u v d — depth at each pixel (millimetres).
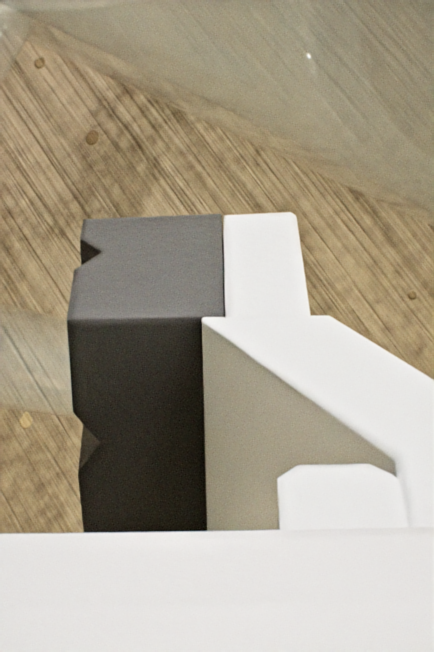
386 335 262
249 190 280
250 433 81
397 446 69
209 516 90
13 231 306
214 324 82
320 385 75
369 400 73
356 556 50
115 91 299
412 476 67
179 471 89
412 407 73
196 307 84
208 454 87
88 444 90
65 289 297
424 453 68
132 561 50
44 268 300
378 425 71
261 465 81
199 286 87
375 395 74
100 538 52
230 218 95
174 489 90
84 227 95
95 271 89
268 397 78
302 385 75
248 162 281
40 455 293
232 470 85
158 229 94
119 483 89
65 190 301
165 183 290
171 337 84
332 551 51
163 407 87
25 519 292
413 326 259
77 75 305
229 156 284
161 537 52
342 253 269
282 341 80
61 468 290
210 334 82
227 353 81
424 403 73
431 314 258
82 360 85
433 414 72
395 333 261
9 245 306
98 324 84
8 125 311
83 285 87
